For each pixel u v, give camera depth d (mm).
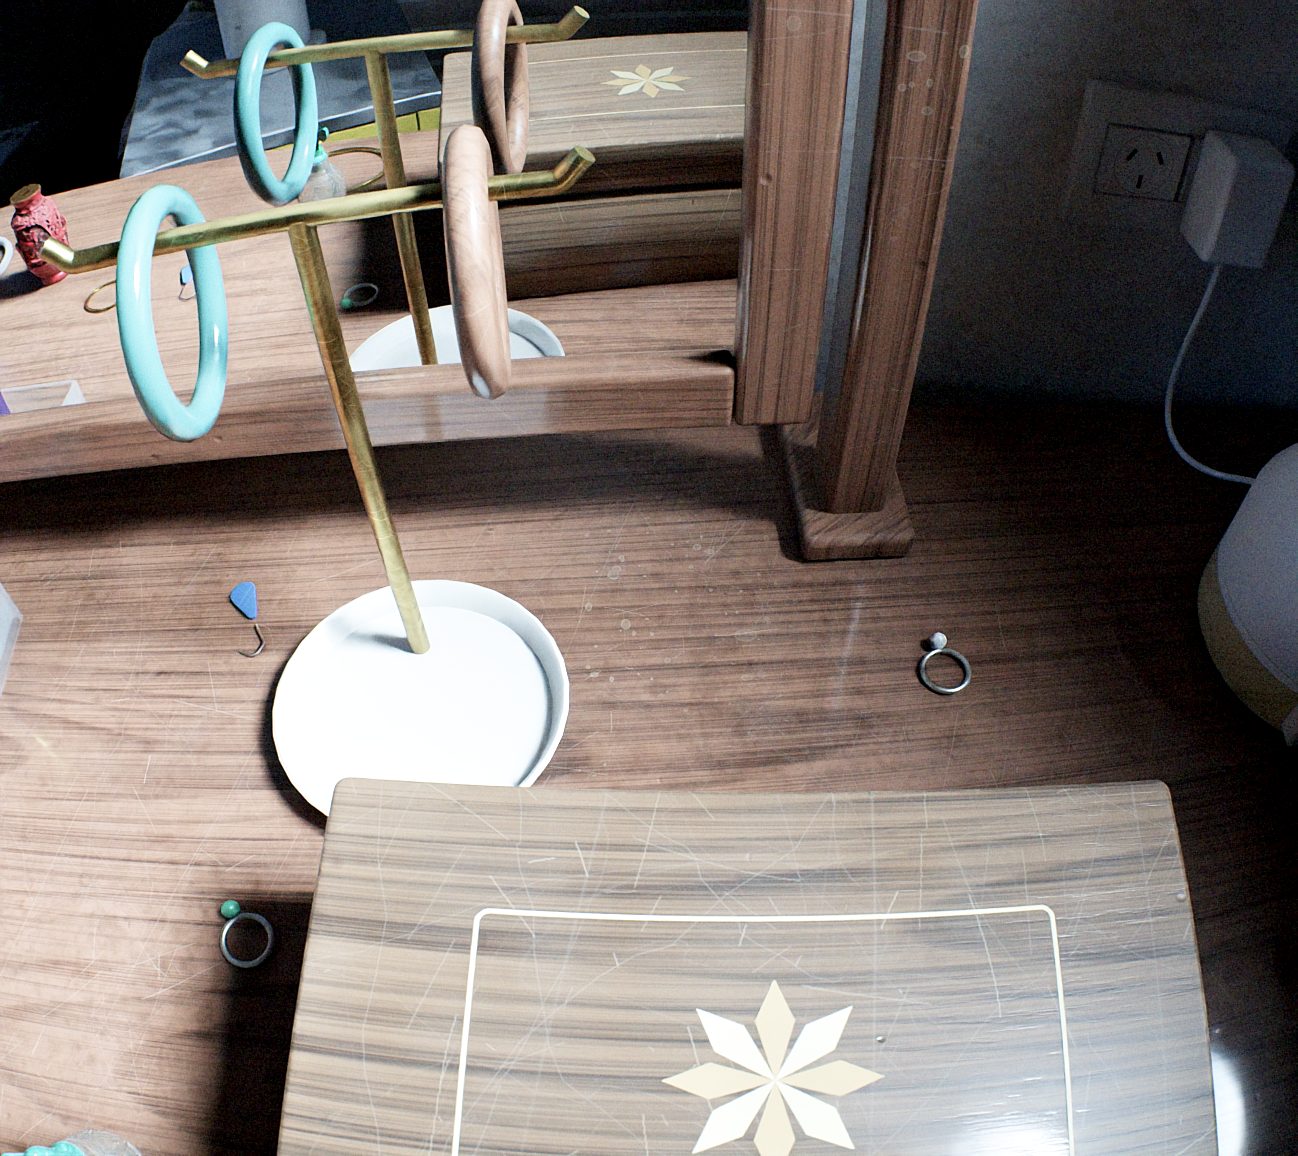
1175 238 426
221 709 386
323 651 395
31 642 407
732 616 410
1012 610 408
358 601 400
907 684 388
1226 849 333
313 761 366
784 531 438
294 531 444
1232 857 330
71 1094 281
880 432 388
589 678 393
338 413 298
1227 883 324
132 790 362
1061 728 372
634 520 443
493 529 442
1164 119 367
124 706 386
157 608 418
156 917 328
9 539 447
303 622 412
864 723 377
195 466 473
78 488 468
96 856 343
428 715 378
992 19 344
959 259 441
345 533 443
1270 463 360
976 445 469
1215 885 324
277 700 371
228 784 364
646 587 420
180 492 462
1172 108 362
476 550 435
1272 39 333
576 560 430
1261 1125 261
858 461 401
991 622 405
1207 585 390
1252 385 502
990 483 454
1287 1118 260
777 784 363
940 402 511
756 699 386
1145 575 418
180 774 367
